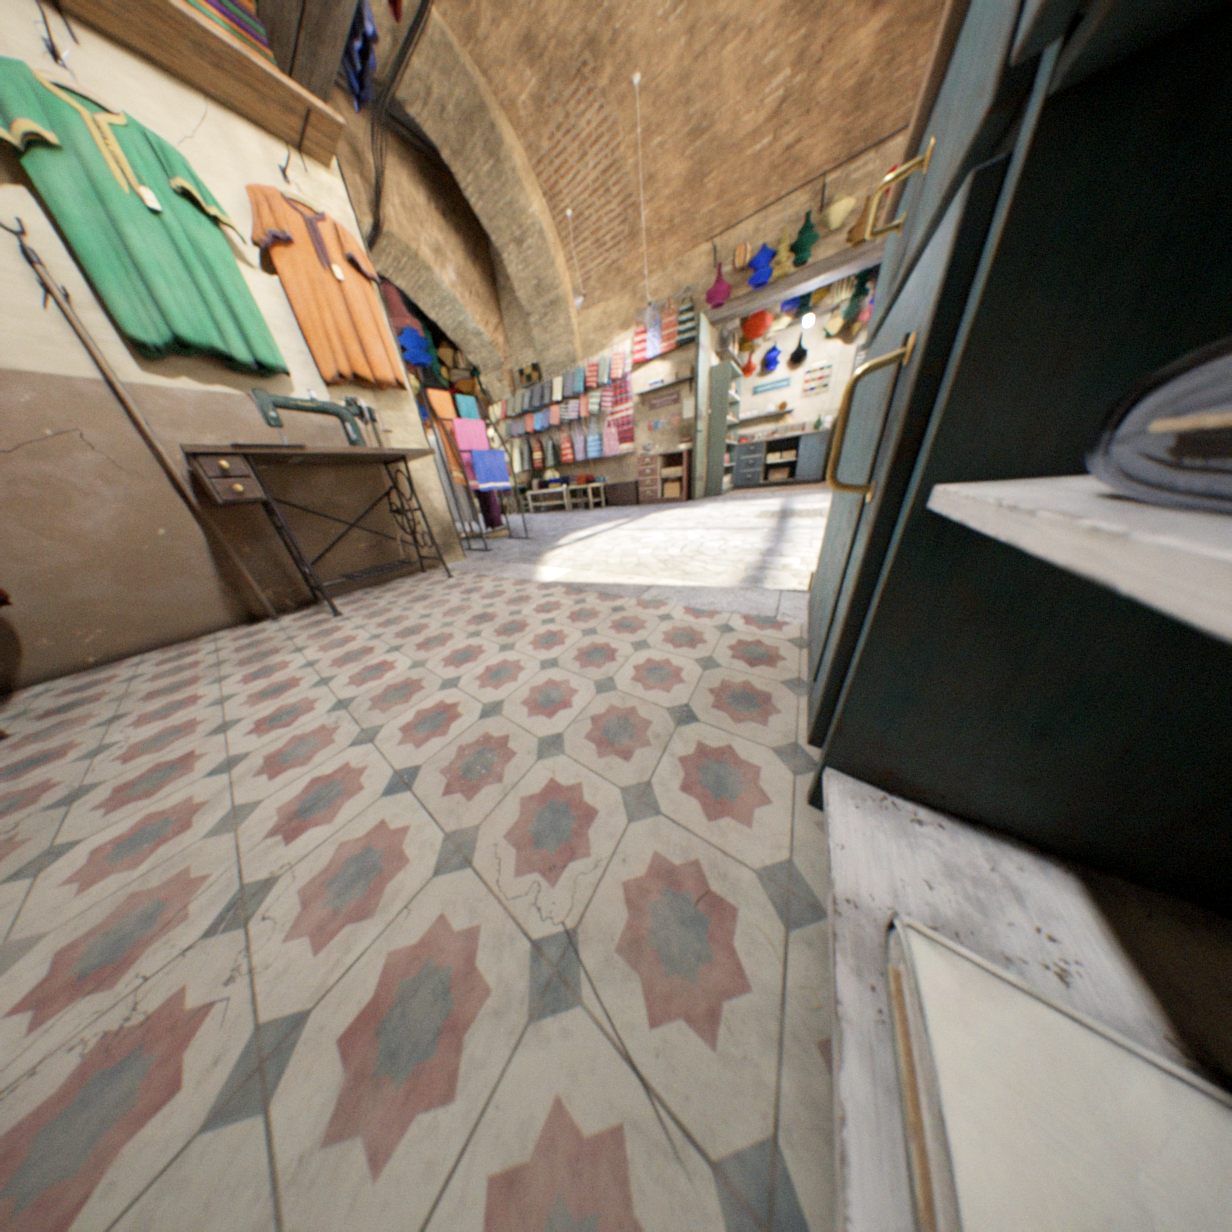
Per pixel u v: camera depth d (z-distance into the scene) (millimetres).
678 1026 250
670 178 3413
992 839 274
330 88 1315
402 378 1737
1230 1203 115
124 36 978
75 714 831
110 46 983
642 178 3512
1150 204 139
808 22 2458
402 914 342
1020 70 153
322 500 1589
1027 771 249
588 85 3088
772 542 1714
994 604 222
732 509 3196
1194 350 146
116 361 1072
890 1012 195
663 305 4063
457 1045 254
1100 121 138
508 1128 217
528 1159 206
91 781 589
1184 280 141
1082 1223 116
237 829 462
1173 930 211
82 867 433
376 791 497
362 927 335
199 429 1239
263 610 1469
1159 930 212
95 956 337
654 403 4635
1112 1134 130
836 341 4440
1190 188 133
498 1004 273
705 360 3906
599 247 4150
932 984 176
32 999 309
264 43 1090
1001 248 165
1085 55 127
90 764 635
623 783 460
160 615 1227
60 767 636
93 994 308
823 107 2693
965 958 188
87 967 328
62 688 993
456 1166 207
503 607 1237
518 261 4501
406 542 1852
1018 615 217
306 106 1202
